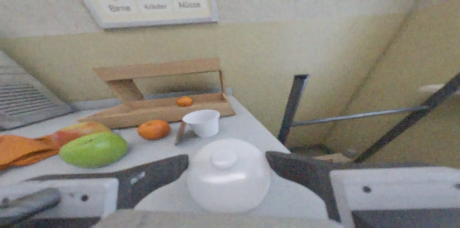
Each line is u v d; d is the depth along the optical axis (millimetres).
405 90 533
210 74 536
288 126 316
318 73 603
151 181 71
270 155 92
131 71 326
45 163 183
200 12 396
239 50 488
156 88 546
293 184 115
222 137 210
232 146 109
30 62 426
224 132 227
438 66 445
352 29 491
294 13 432
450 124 445
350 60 579
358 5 441
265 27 448
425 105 359
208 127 194
